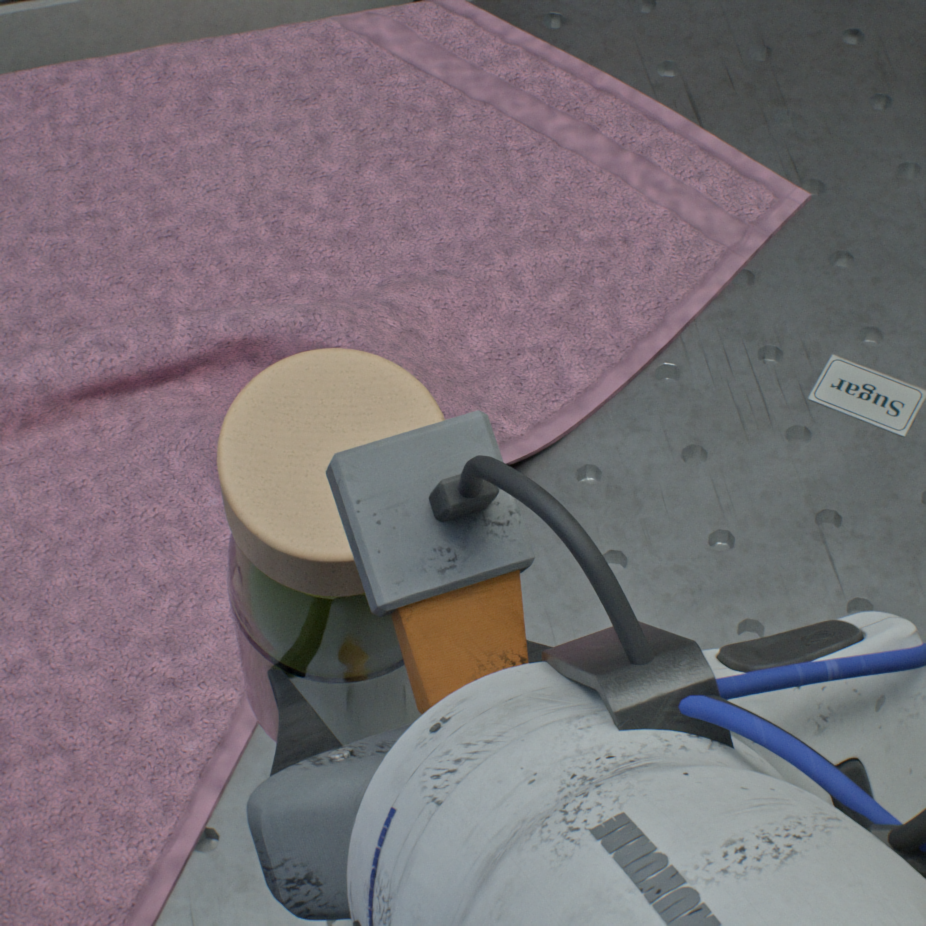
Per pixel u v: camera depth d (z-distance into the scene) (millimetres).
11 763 1059
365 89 1287
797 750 439
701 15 1315
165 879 1024
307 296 1204
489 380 1165
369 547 512
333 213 1237
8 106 1288
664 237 1219
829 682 486
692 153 1251
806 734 483
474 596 517
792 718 481
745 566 1108
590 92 1279
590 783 424
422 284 1193
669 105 1277
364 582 520
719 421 1156
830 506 1125
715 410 1160
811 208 1231
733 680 459
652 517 1126
